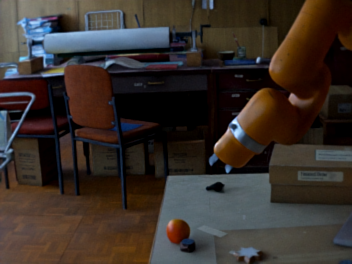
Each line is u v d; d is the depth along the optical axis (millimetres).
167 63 3931
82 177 3949
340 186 1249
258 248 1069
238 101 3663
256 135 945
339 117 4768
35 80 3406
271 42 6519
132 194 3566
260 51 6552
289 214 1228
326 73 941
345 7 908
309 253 1031
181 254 1064
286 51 922
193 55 3688
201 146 3790
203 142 3782
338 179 1242
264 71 3567
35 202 3479
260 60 3730
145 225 3068
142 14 6537
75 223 3127
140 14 6550
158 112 4063
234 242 1103
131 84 3679
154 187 3681
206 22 6526
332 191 1257
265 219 1210
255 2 6419
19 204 3450
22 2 6589
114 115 3172
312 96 952
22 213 3297
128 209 3313
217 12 6484
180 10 6507
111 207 3355
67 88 3354
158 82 3664
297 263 995
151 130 3446
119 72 3632
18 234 2988
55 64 6418
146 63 3982
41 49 6289
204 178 1506
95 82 3154
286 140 966
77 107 3332
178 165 3832
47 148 3828
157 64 3757
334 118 4773
